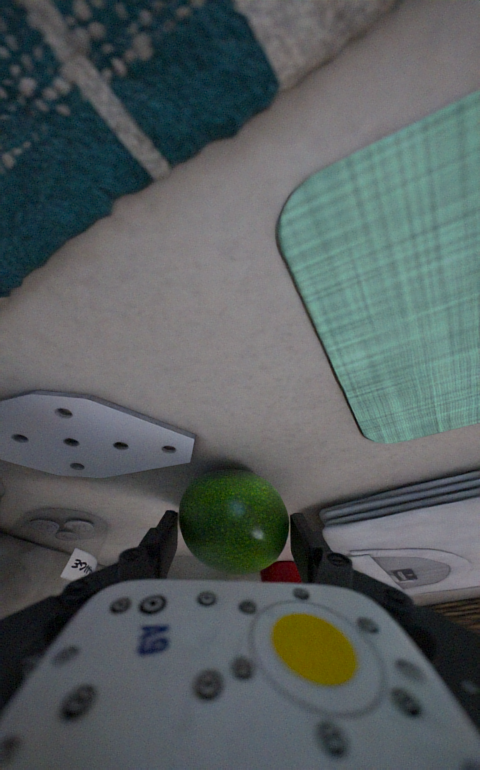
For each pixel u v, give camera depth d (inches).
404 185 3.44
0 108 2.94
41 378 5.38
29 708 2.08
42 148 3.10
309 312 4.54
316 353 5.08
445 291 4.29
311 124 3.14
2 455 6.56
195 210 3.65
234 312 4.56
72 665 2.41
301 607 3.09
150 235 3.84
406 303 4.41
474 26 2.71
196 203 3.61
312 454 6.98
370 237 3.81
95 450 6.47
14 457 6.61
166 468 7.30
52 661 2.47
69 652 2.59
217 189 3.51
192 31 2.56
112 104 2.86
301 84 2.94
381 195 3.50
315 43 2.64
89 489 7.90
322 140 3.23
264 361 5.18
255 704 2.04
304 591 3.35
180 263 4.07
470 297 4.36
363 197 3.52
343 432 6.46
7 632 3.28
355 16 2.54
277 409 5.97
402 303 4.41
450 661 2.93
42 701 2.12
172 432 6.10
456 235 3.80
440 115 3.05
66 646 2.62
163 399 5.76
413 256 3.97
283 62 2.74
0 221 3.53
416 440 6.67
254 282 4.26
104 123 2.95
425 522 7.16
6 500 8.24
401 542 7.81
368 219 3.67
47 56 2.72
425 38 2.75
